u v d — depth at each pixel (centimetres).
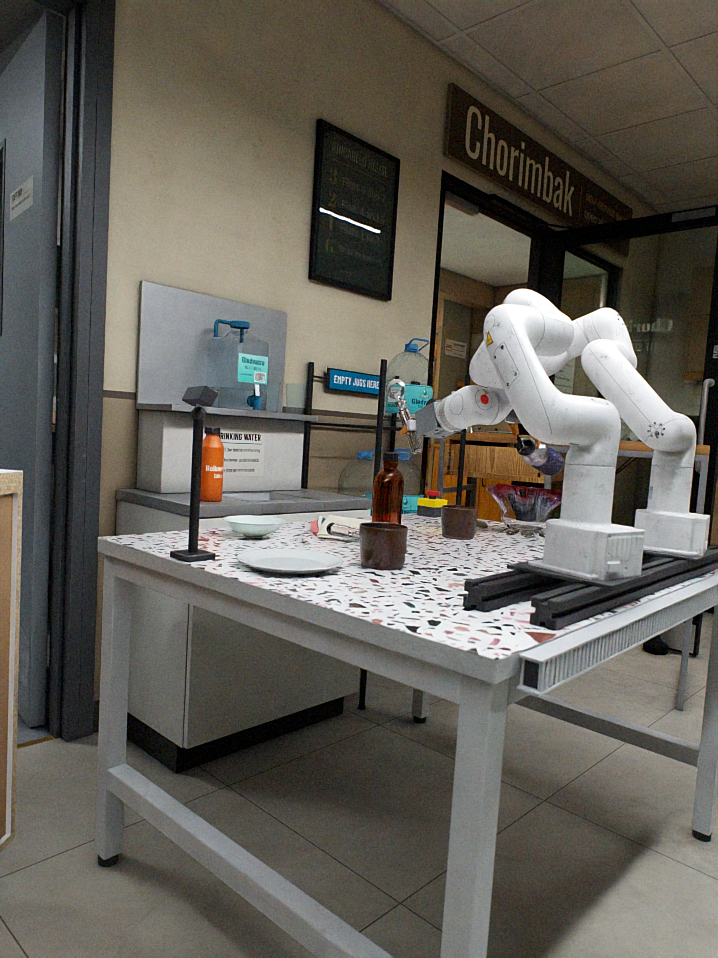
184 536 148.3
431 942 129.1
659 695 267.0
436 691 85.0
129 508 198.0
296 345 248.0
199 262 215.8
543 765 202.9
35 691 204.9
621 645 99.1
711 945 132.9
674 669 300.1
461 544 161.5
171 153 205.2
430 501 211.8
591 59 290.6
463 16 266.6
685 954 130.1
